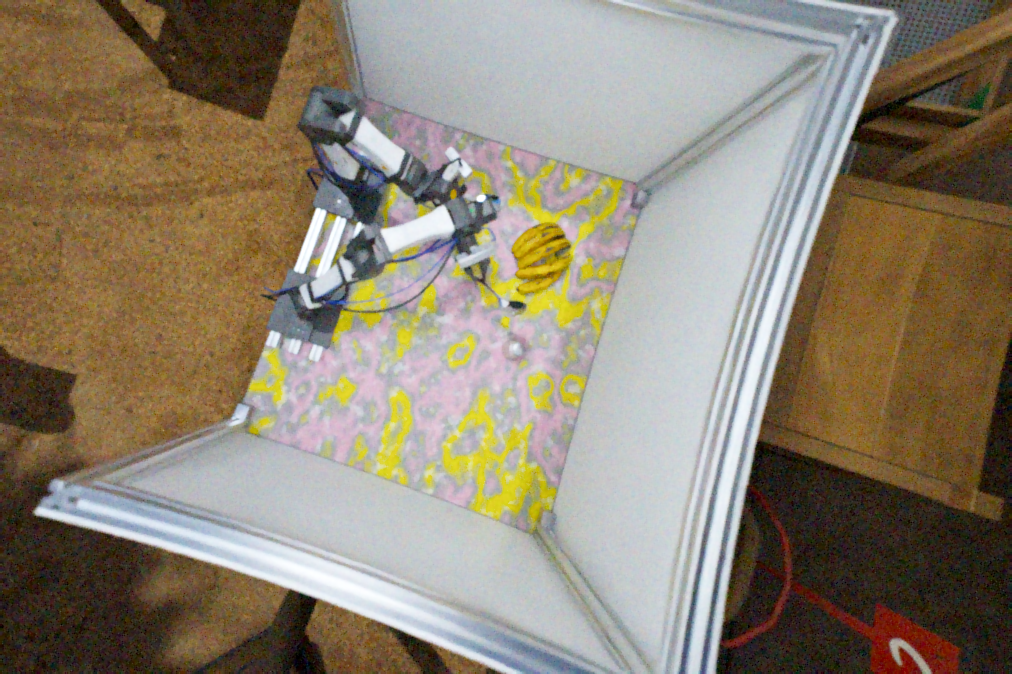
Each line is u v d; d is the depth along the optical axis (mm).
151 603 1926
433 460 1279
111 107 2144
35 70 2156
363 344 1312
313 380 1300
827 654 1928
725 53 874
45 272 2063
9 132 2126
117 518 672
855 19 757
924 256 1103
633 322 1152
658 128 1111
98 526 671
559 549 1100
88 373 2019
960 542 1976
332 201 1320
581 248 1347
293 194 2111
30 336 2034
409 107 1362
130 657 1908
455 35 1024
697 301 924
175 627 1918
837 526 1975
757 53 860
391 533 934
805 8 758
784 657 1924
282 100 2155
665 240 1143
